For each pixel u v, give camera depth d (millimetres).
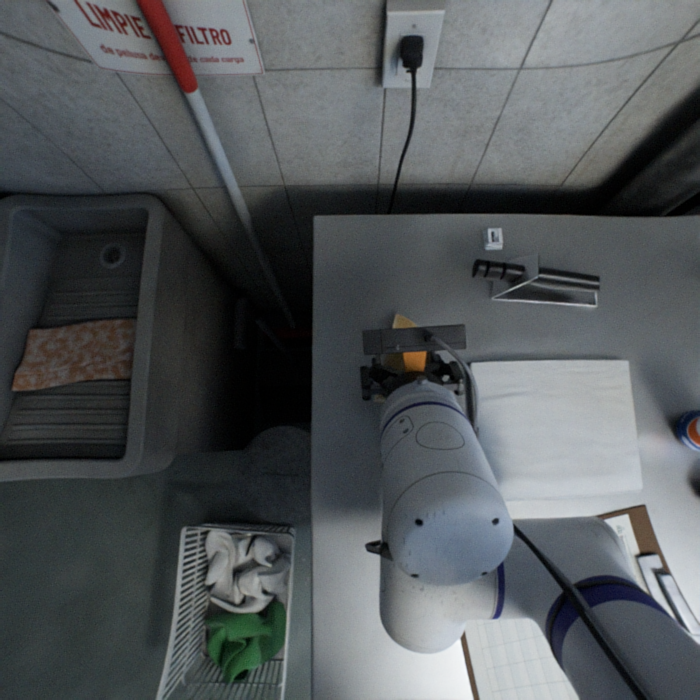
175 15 526
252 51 564
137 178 844
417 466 342
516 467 613
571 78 621
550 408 629
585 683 307
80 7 540
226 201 946
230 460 1654
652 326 670
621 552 402
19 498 1620
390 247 695
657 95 668
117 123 694
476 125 720
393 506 332
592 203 964
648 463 627
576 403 632
